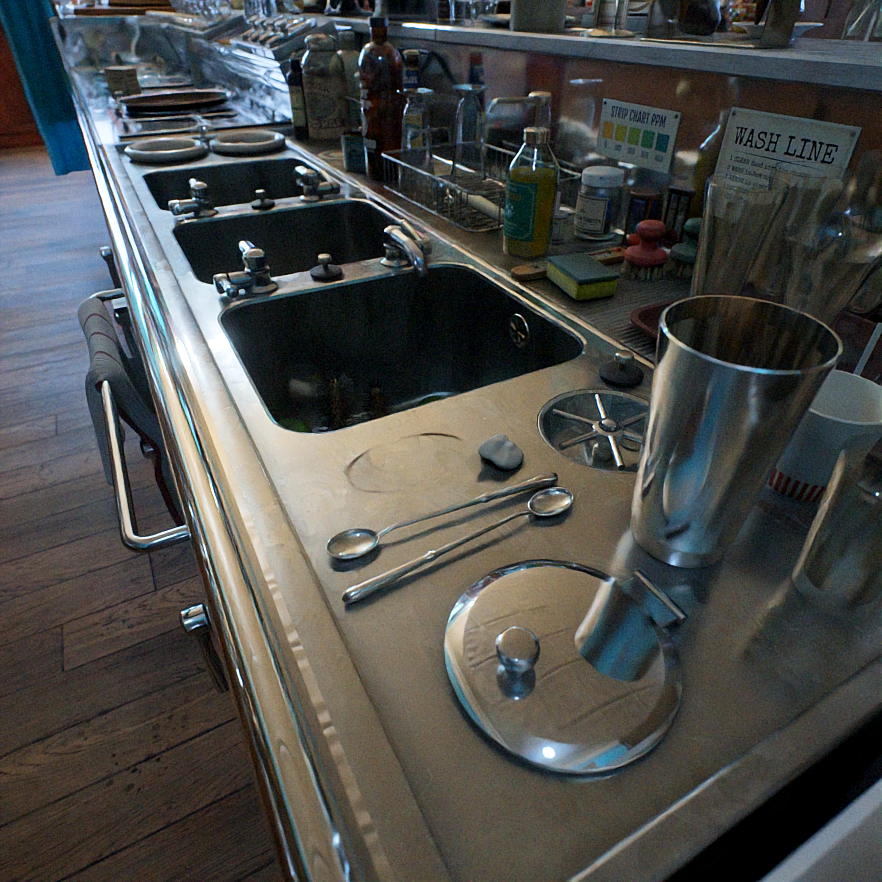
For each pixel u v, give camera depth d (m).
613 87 0.962
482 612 0.385
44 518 1.594
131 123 1.727
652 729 0.326
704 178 0.863
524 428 0.569
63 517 1.597
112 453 0.573
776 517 0.472
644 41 0.883
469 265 0.912
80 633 1.306
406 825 0.279
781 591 0.413
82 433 1.903
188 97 2.074
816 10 4.302
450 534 0.457
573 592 0.396
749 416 0.333
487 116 1.284
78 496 1.664
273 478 0.510
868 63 0.631
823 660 0.370
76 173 4.681
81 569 1.452
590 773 0.317
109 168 1.343
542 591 0.397
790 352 0.380
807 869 0.181
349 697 0.330
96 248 3.294
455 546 0.435
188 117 1.813
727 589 0.415
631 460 0.585
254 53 1.861
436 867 0.266
